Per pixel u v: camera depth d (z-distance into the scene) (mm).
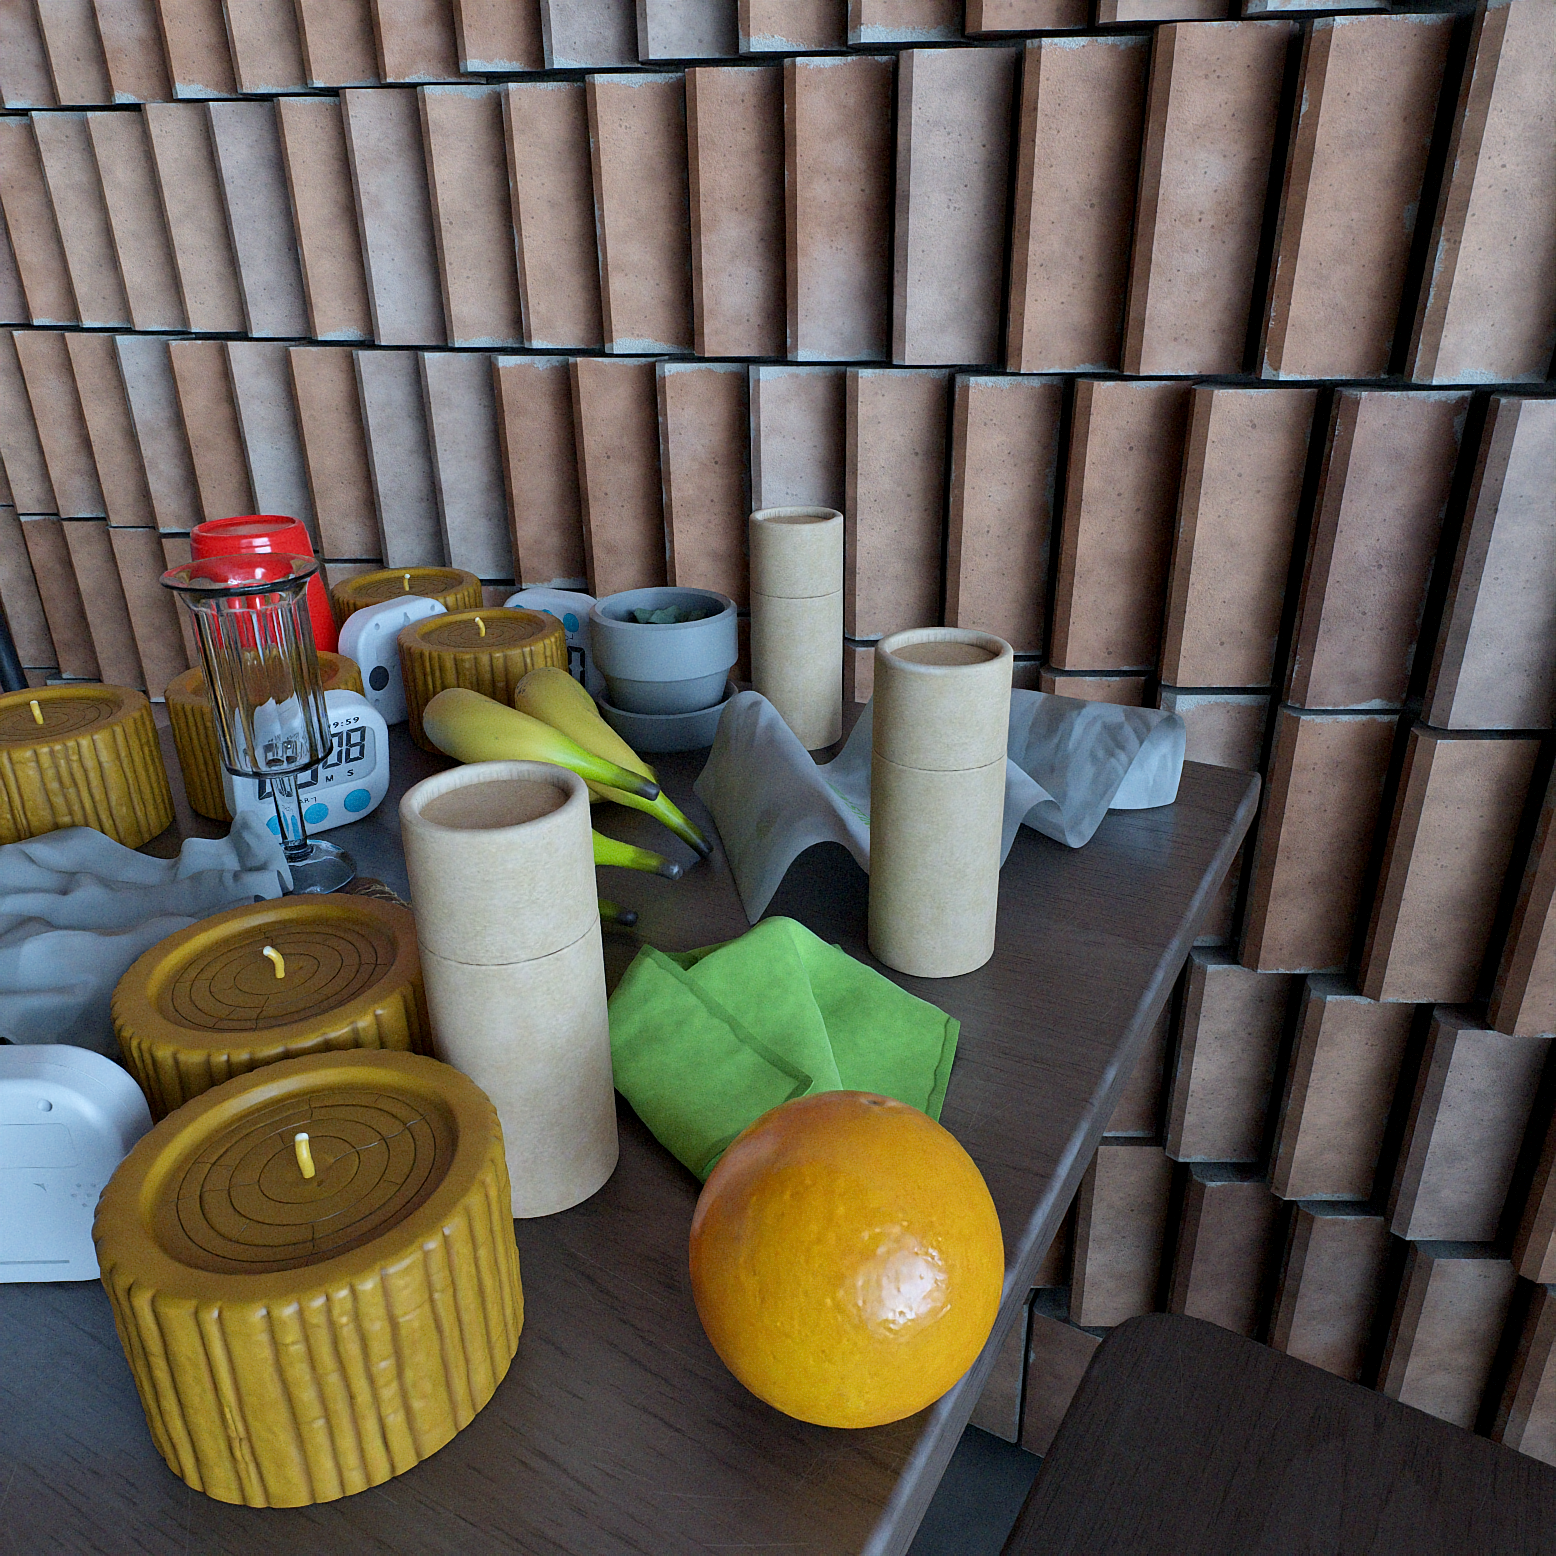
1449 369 651
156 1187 302
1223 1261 936
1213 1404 647
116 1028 361
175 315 1116
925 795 457
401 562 1079
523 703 593
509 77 897
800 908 540
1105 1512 594
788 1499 290
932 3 721
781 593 666
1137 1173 950
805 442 857
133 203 1079
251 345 1073
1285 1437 629
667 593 734
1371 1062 828
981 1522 1062
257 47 950
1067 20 693
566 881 336
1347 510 697
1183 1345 681
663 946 513
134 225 1086
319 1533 284
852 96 759
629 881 564
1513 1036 760
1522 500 659
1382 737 755
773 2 751
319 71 926
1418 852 747
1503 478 655
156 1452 304
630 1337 332
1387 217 654
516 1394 317
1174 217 686
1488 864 750
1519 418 642
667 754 701
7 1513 290
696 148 804
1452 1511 594
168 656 1305
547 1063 352
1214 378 743
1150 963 498
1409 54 623
